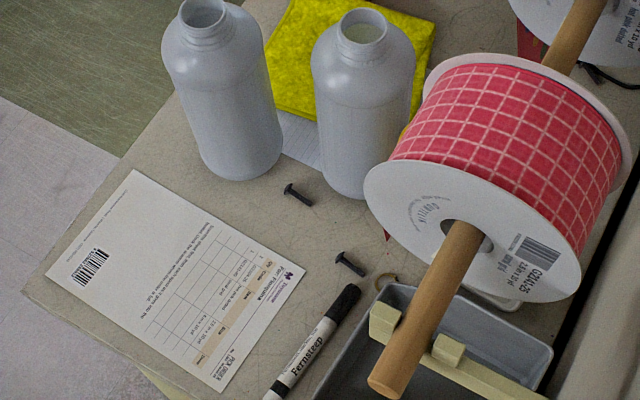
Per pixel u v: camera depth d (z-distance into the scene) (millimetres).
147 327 724
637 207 686
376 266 743
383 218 402
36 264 1724
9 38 2029
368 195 389
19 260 1731
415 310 340
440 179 337
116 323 727
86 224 777
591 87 826
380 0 894
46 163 1845
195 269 749
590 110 347
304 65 845
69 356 1623
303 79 837
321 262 747
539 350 613
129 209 782
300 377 697
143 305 734
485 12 879
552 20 466
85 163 1840
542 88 345
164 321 726
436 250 401
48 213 1782
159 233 768
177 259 754
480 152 333
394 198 376
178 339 717
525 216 325
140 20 2035
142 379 1594
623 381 372
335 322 706
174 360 708
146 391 1582
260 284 739
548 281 364
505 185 324
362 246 753
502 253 365
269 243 759
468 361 343
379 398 681
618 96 820
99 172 1827
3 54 2005
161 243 763
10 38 2028
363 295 730
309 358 692
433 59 852
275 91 834
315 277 741
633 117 807
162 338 718
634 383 345
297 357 691
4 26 2049
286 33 871
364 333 696
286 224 768
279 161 801
